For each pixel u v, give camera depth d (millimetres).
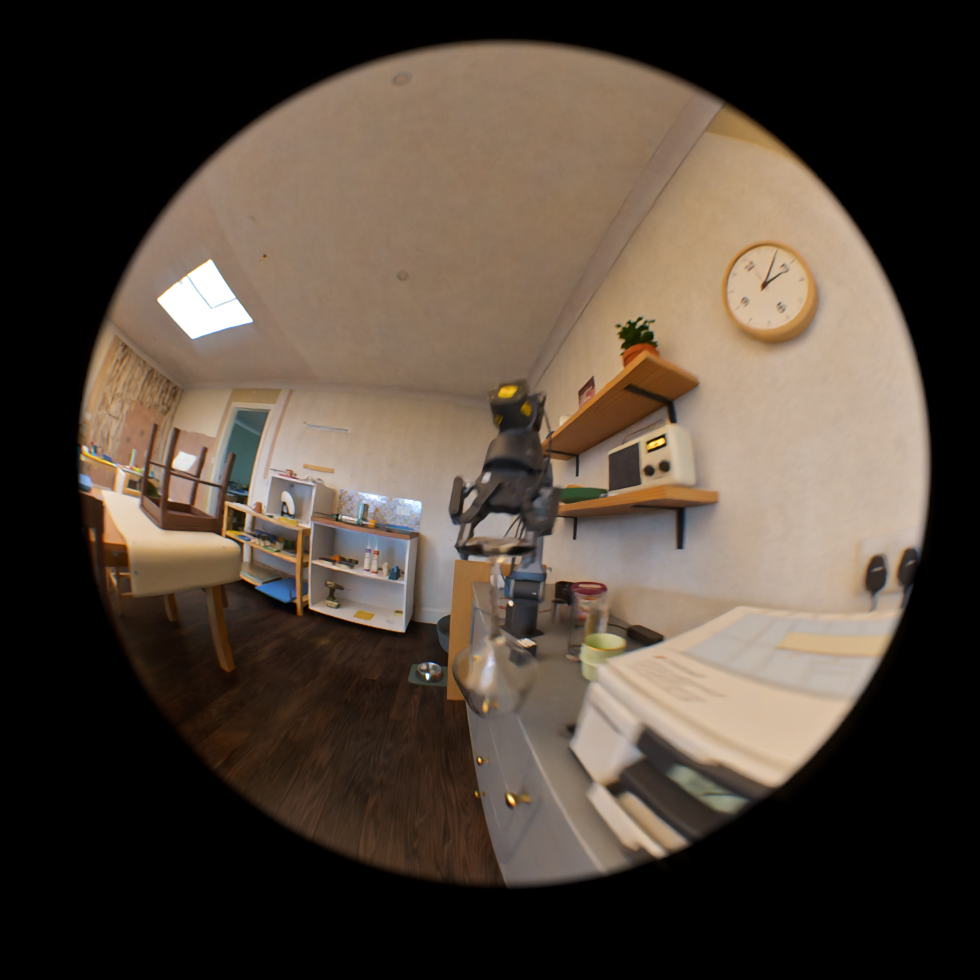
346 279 1028
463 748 545
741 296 274
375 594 1930
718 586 341
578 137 284
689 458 435
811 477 180
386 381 2290
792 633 88
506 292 1224
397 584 2004
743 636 141
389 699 791
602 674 160
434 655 1397
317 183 346
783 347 218
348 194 484
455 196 623
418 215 705
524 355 1815
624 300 797
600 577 797
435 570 2137
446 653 1459
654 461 485
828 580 101
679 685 108
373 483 2201
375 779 245
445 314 1422
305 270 860
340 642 1197
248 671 440
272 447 2000
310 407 2207
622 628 528
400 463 2303
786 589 183
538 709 233
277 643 824
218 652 342
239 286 713
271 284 849
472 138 327
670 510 543
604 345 970
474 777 374
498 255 970
